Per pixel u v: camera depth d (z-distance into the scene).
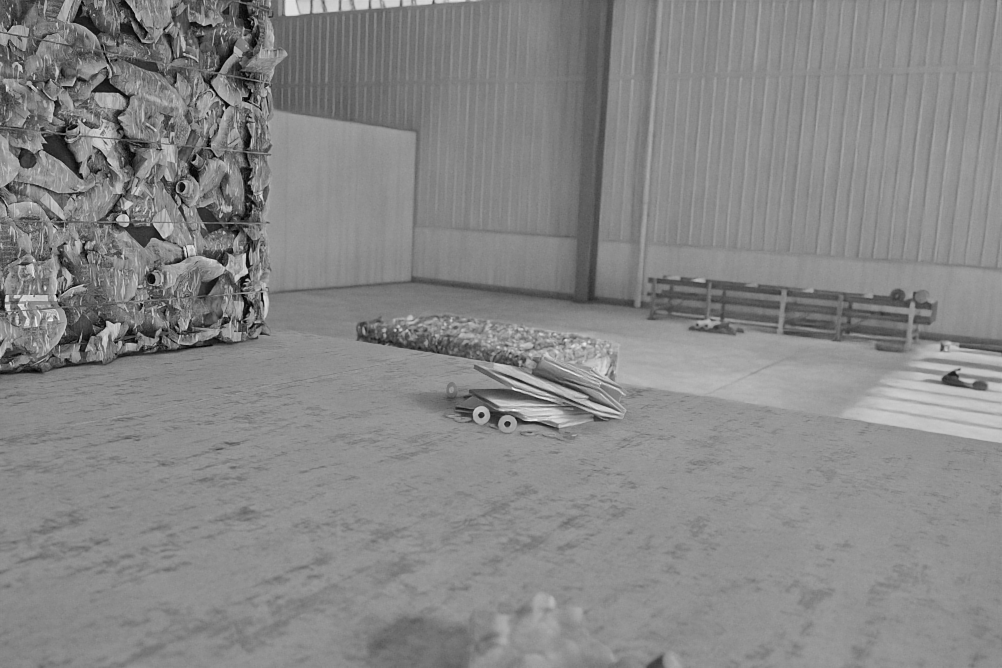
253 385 1.584
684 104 16.361
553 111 17.700
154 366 1.703
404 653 0.685
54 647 0.666
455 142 18.930
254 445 1.216
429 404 1.511
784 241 15.684
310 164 16.806
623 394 1.497
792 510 1.065
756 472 1.214
